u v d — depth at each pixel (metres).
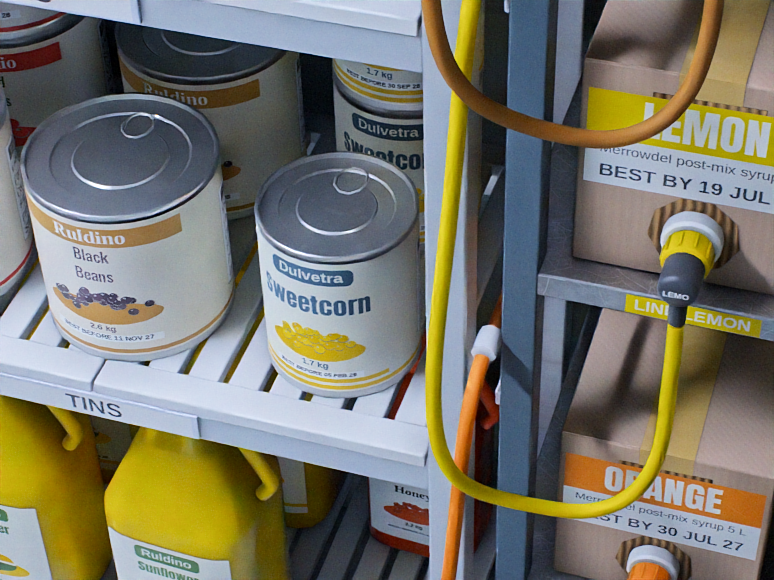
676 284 1.140
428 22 0.990
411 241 1.364
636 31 1.136
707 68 1.033
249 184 1.570
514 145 1.150
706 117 1.117
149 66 1.503
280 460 1.809
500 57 1.627
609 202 1.188
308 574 1.845
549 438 1.567
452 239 1.113
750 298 1.197
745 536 1.363
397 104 1.446
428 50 1.121
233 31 1.164
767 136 1.113
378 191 1.388
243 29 1.160
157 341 1.454
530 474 1.362
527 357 1.275
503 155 1.645
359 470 1.422
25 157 1.416
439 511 1.420
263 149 1.553
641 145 1.147
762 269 1.185
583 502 1.394
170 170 1.406
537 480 1.533
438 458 1.235
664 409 1.230
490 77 1.646
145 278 1.406
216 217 1.428
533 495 1.398
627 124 1.140
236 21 1.157
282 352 1.426
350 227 1.357
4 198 1.482
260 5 1.140
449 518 1.303
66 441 1.687
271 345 1.442
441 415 1.210
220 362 1.463
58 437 1.692
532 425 1.324
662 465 1.340
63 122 1.451
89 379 1.453
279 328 1.409
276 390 1.439
